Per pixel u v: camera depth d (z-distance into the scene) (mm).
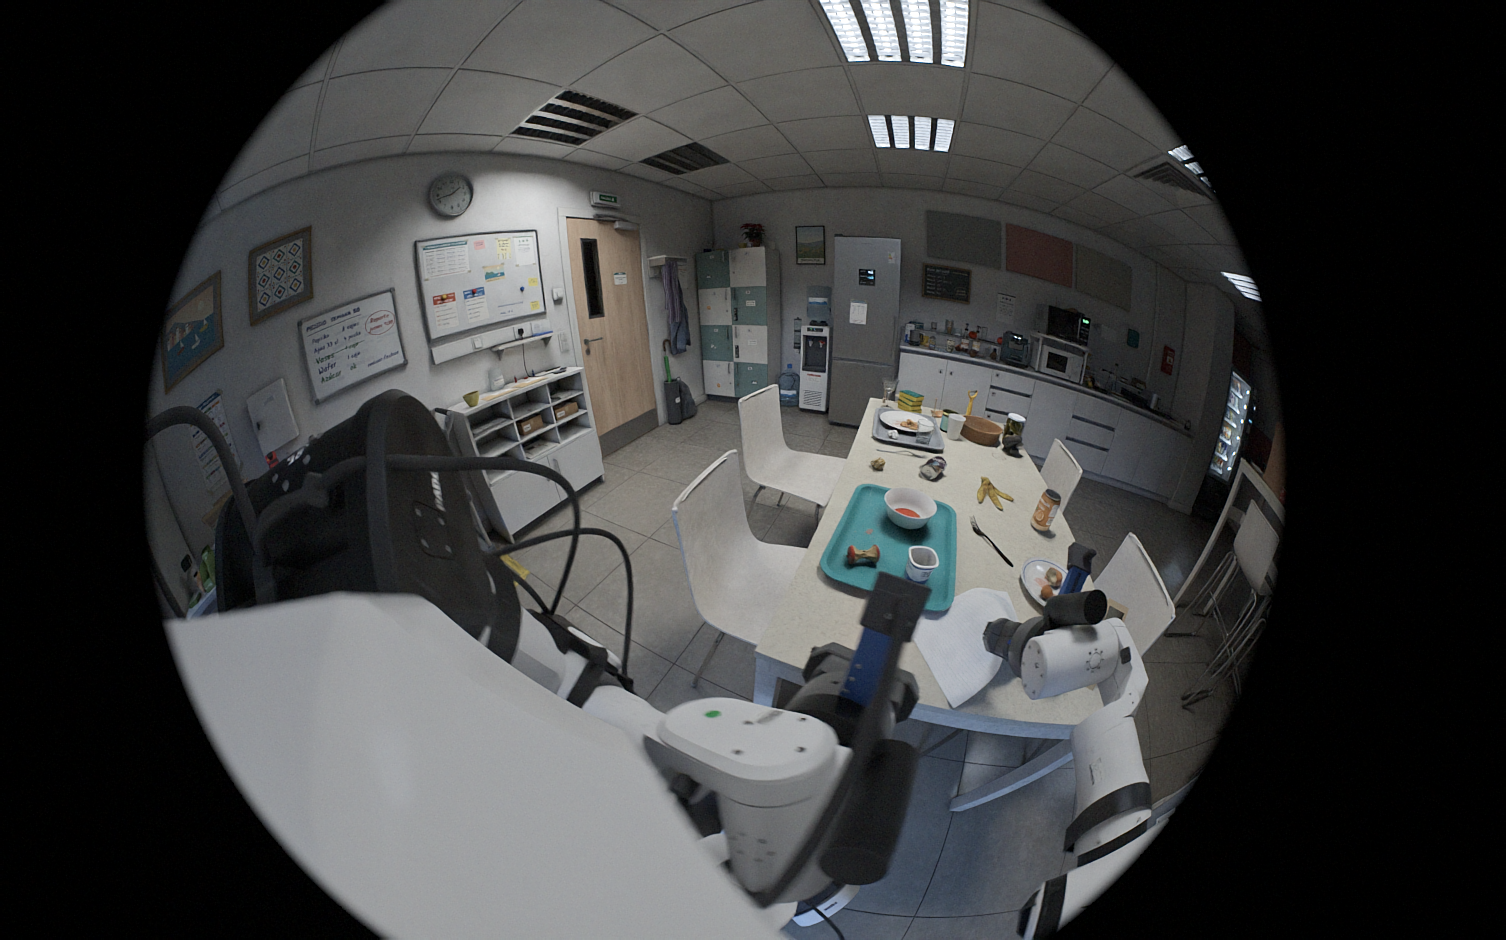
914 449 1152
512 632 180
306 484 57
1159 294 986
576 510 261
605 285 2464
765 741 133
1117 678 118
